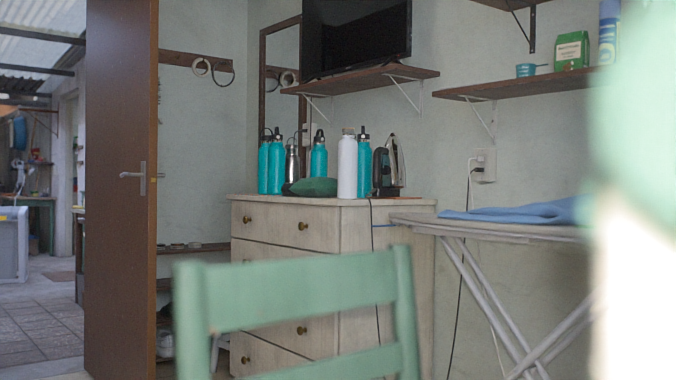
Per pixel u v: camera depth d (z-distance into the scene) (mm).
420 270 2258
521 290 2002
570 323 1465
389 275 894
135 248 2440
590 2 1806
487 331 2115
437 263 2308
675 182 158
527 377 1590
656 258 192
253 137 3468
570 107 1859
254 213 2462
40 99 8292
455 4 2236
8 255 5505
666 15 160
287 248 2259
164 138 3234
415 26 2405
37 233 8140
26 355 3248
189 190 3329
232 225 2619
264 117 3332
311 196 2252
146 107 2348
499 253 2074
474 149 2112
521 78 1747
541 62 1942
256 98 3440
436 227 1718
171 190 3264
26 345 3443
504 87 1817
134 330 2449
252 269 735
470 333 2177
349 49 2517
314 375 780
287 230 2259
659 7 163
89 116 2917
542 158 1938
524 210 1471
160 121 2358
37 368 3026
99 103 2798
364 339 2093
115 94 2627
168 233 3259
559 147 1889
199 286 678
